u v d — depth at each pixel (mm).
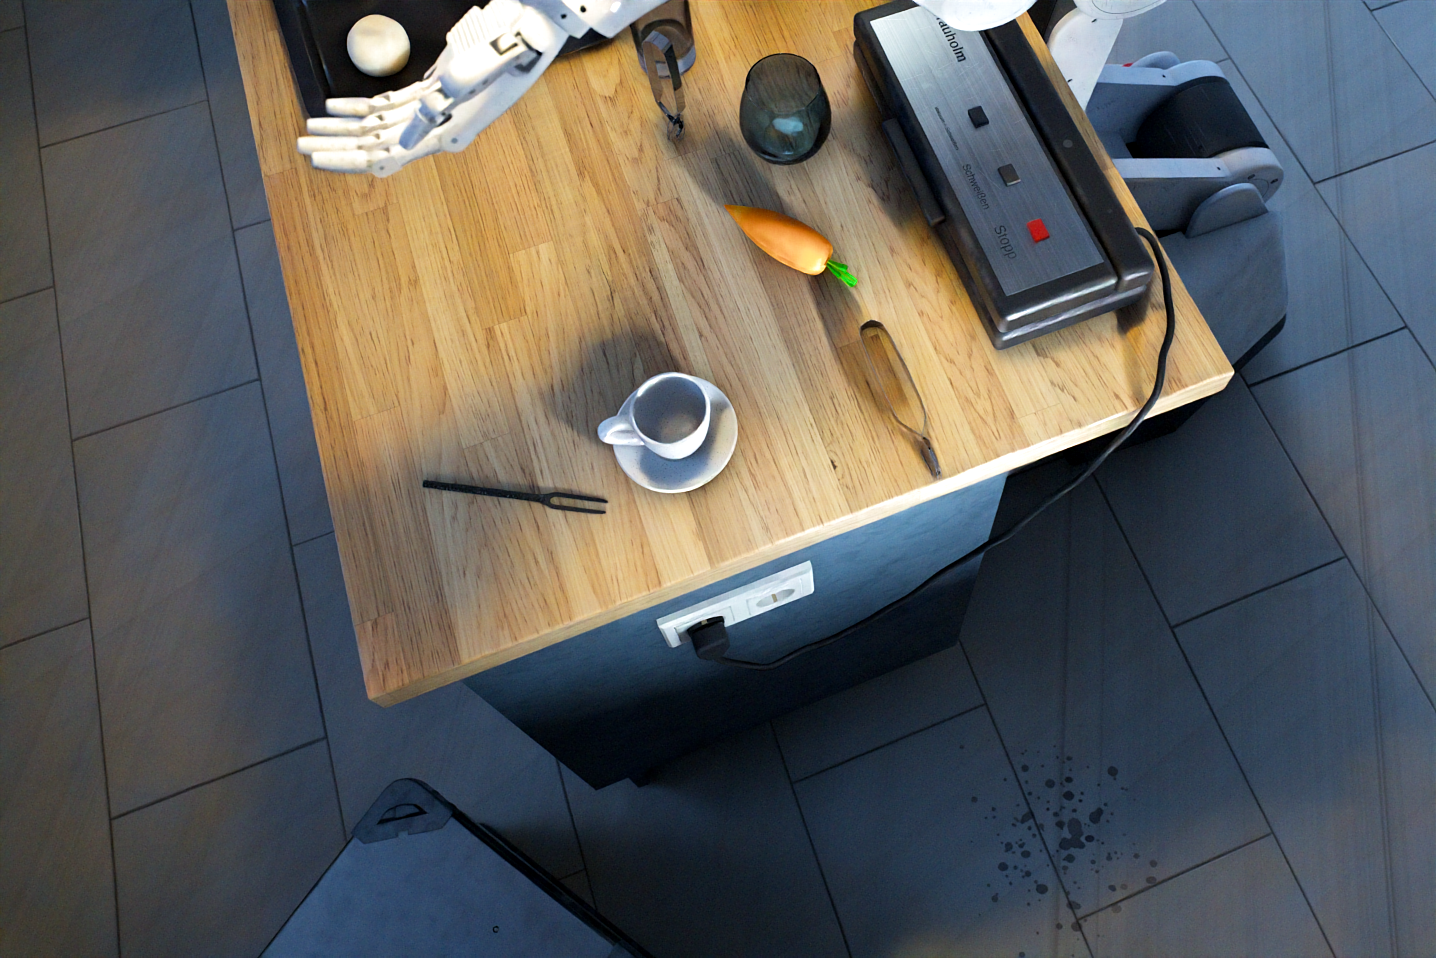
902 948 1760
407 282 1214
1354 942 1761
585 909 1630
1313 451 2096
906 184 1264
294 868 1811
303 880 1804
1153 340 1182
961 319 1193
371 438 1141
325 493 2070
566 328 1191
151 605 1986
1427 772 1863
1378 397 2141
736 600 1224
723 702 1605
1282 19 2515
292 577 2006
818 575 1293
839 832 1829
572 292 1208
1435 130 2390
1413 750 1878
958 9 1009
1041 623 1967
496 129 1296
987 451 1132
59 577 2007
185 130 2403
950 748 1882
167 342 2197
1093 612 1975
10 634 1966
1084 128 1294
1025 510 2051
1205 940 1763
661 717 1548
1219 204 1786
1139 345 1180
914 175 1200
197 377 2166
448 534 1099
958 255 1187
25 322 2217
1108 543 2025
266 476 2084
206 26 2519
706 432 1100
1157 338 1183
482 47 733
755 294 1207
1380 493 2062
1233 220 1849
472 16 810
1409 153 2367
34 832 1836
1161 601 1981
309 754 1883
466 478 1123
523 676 1206
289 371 2171
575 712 1382
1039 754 1878
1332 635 1956
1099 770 1867
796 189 1262
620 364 1173
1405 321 2206
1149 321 1191
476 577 1081
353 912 1469
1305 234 2287
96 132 2404
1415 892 1790
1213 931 1768
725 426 1132
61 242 2291
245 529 2042
